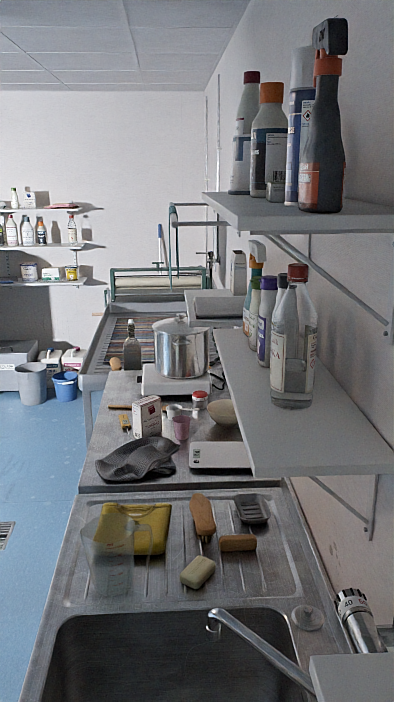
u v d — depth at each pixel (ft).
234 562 4.459
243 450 6.039
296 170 2.711
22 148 15.543
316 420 3.091
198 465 5.744
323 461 2.662
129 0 6.966
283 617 3.919
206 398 7.196
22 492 10.755
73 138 15.525
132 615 3.961
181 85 14.258
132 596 4.118
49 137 15.488
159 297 13.790
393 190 2.720
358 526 3.345
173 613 3.973
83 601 4.075
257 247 4.328
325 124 2.266
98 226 16.299
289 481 5.184
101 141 15.584
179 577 4.302
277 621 3.978
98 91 15.178
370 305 3.059
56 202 16.033
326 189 2.291
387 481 2.877
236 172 3.869
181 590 4.171
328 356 3.888
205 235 15.995
